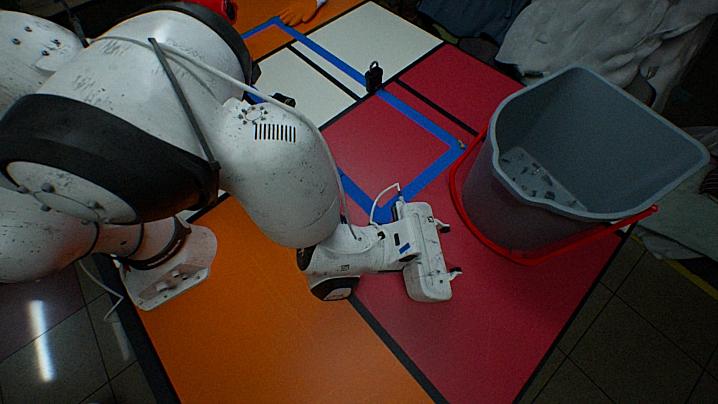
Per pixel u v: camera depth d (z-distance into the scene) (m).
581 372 1.223
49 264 0.339
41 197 0.160
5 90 0.186
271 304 0.617
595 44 1.126
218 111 0.221
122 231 0.440
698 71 2.100
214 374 0.556
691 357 1.235
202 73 0.212
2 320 1.398
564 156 0.689
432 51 1.012
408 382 0.541
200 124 0.203
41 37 0.198
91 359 1.305
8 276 0.317
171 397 0.542
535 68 1.262
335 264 0.419
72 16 0.223
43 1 1.346
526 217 0.503
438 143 0.813
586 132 0.621
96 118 0.154
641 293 1.369
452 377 0.542
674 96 1.348
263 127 0.225
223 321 0.603
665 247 1.397
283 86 0.948
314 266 0.413
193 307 0.618
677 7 0.939
